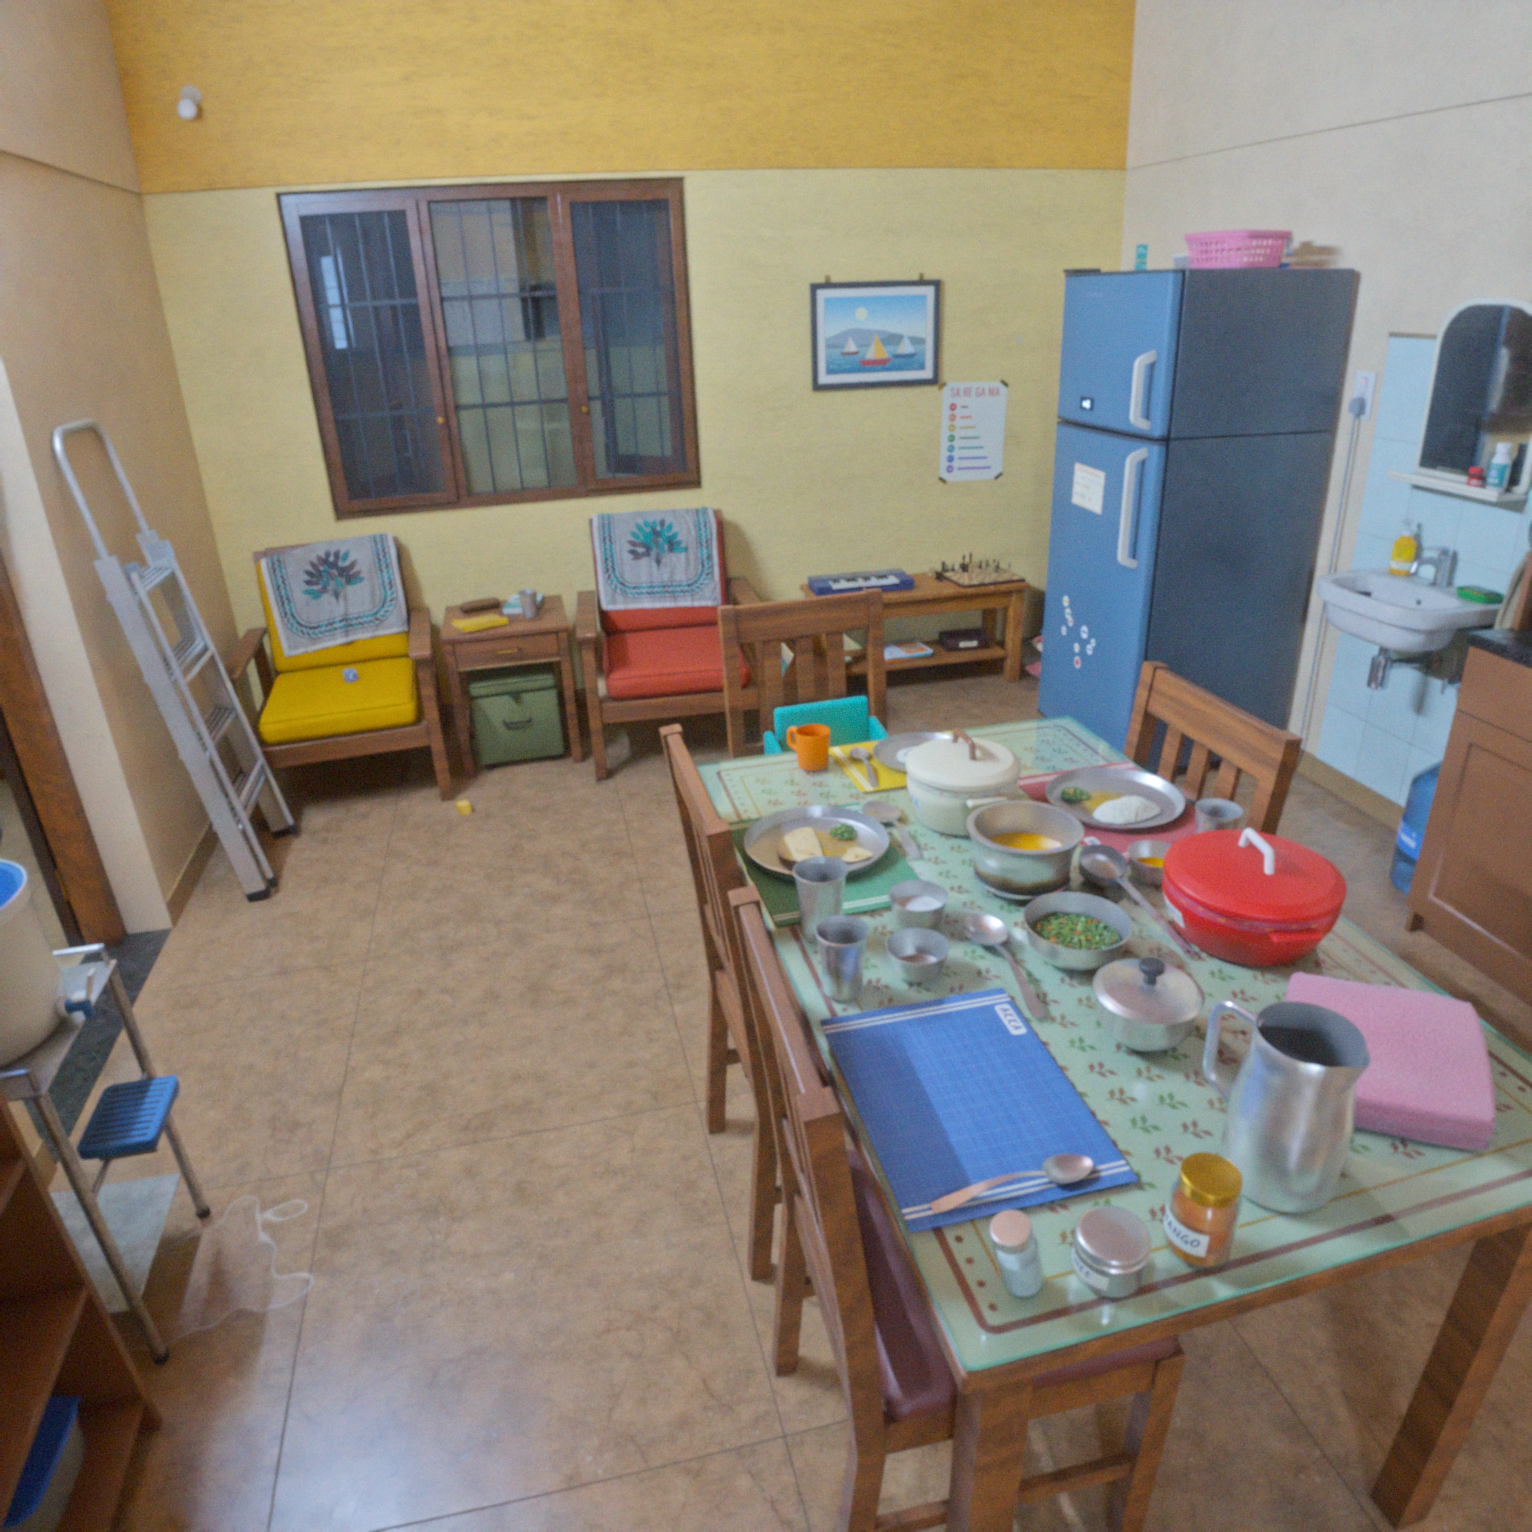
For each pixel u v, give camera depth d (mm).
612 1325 1803
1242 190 3585
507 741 3984
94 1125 1700
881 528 4611
